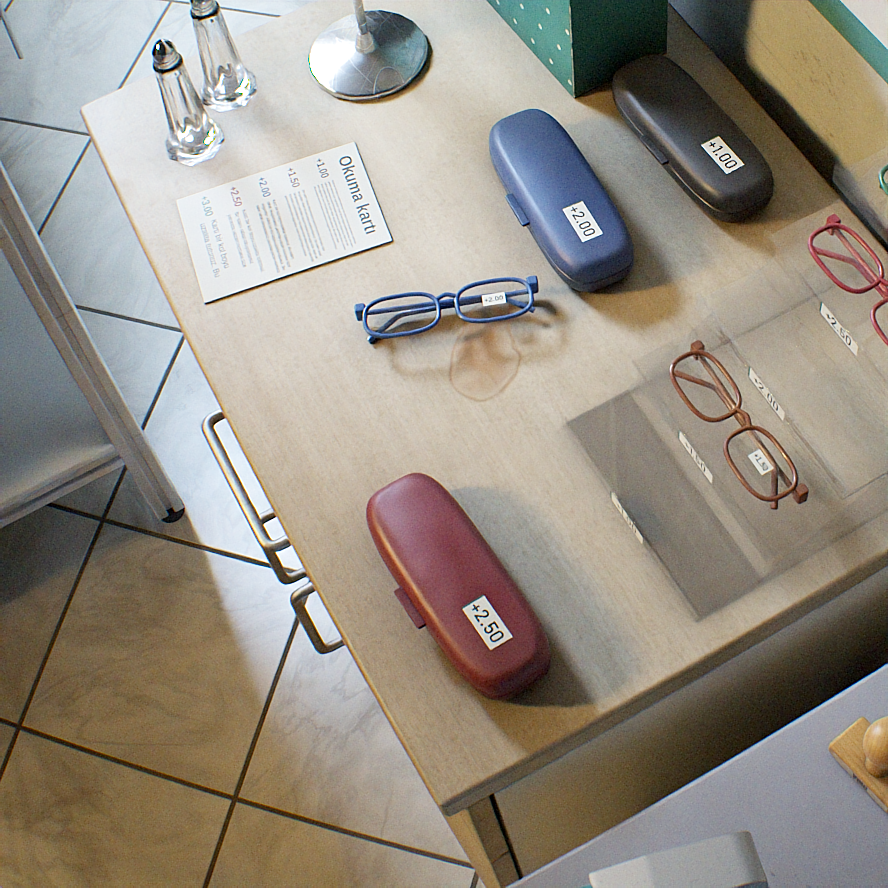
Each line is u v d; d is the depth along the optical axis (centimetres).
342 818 174.5
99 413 170.5
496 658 89.6
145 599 189.9
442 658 93.3
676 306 108.3
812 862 88.1
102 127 117.5
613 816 112.0
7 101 238.7
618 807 110.6
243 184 114.0
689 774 114.5
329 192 113.6
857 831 89.2
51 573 191.5
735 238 111.8
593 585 96.3
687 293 109.0
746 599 95.8
